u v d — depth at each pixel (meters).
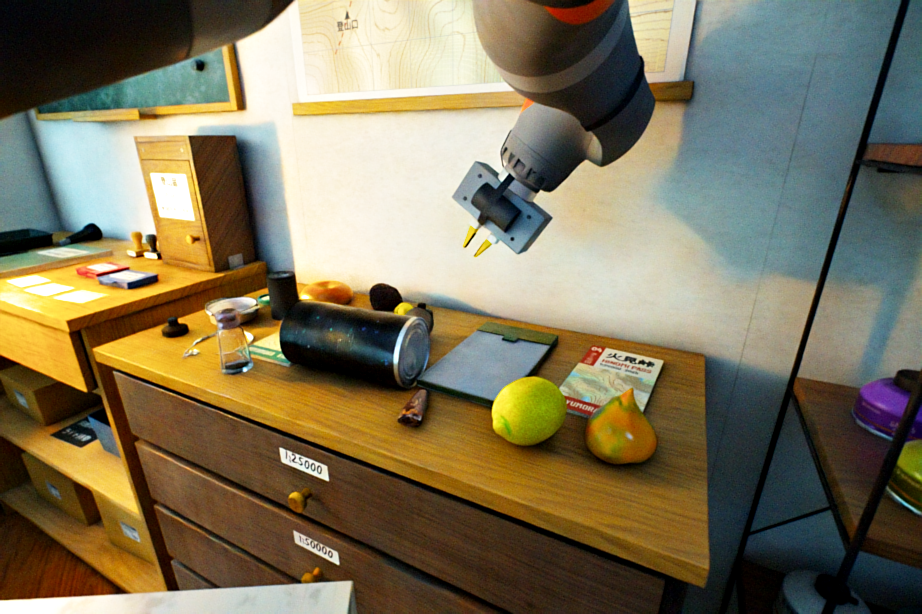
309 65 0.927
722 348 0.740
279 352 0.746
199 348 0.775
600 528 0.412
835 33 0.565
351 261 1.048
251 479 0.685
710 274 0.714
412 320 0.617
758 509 0.797
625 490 0.456
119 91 1.217
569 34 0.340
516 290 0.878
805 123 0.605
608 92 0.465
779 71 0.600
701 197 0.687
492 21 0.371
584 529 0.419
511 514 0.455
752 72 0.613
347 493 0.584
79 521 1.413
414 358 0.643
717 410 0.775
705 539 0.400
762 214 0.658
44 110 1.413
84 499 1.375
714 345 0.745
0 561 1.389
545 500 0.444
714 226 0.691
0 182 1.461
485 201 0.648
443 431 0.550
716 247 0.699
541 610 0.489
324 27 0.884
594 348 0.751
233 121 1.079
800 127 0.608
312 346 0.645
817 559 0.777
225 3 0.158
